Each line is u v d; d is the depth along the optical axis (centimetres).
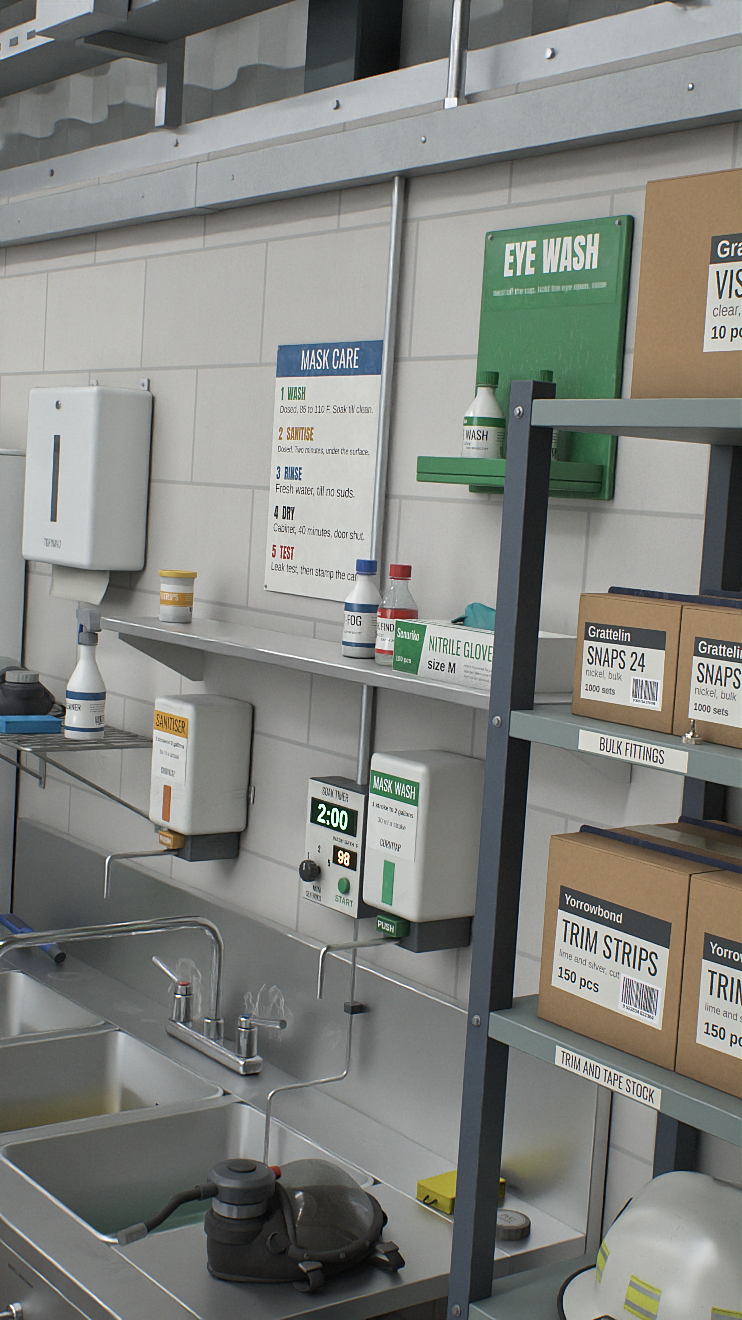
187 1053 288.6
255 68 319.1
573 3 256.8
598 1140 226.2
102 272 337.2
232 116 302.1
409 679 228.4
